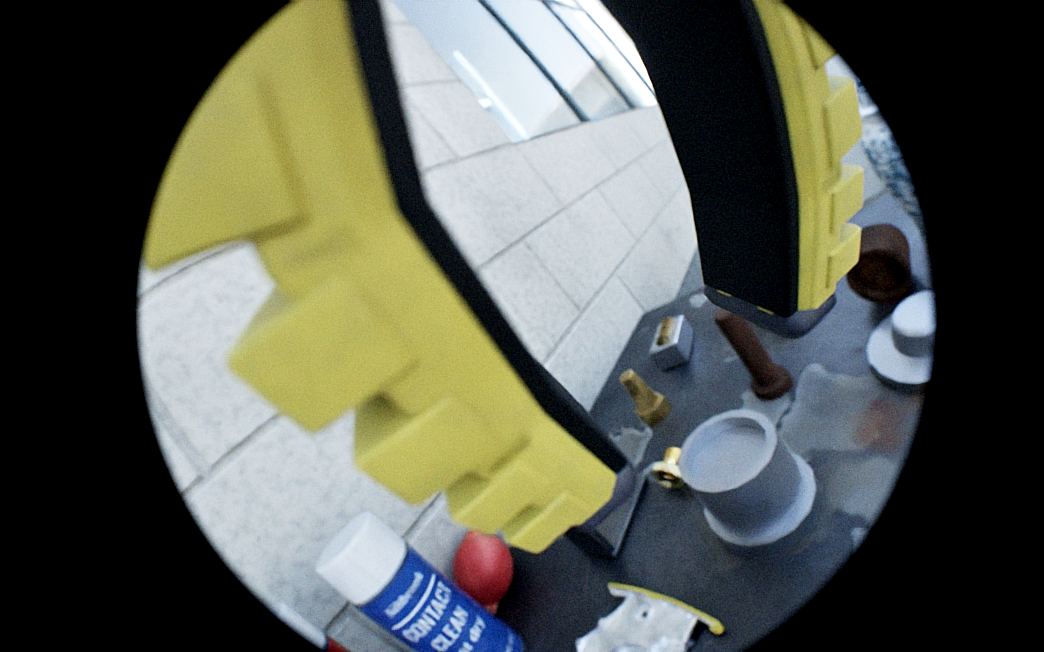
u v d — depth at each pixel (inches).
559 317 26.71
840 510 8.33
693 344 22.31
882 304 13.07
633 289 34.93
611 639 9.43
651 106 67.37
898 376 9.57
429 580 10.46
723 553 9.95
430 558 15.17
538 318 25.31
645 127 58.72
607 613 10.75
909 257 11.91
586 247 32.71
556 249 29.79
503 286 24.44
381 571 9.62
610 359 28.50
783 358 15.34
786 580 7.87
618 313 31.71
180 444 11.07
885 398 9.89
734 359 18.00
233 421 12.60
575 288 29.33
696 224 2.42
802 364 14.15
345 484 14.33
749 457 9.54
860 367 11.70
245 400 13.16
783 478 8.58
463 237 23.90
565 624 11.35
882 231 12.71
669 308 30.16
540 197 31.24
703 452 10.99
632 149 50.24
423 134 25.32
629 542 12.87
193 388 12.04
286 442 13.56
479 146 28.71
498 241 25.83
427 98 27.11
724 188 2.01
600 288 31.73
